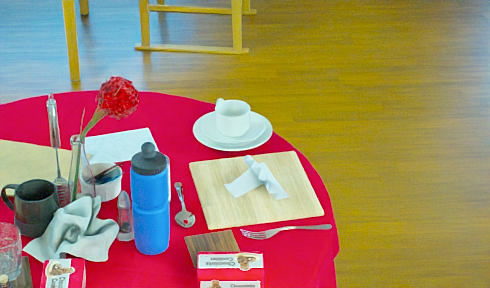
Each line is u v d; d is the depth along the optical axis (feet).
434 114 13.262
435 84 13.949
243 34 15.212
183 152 7.802
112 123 8.157
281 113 13.252
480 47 14.913
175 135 8.010
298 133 12.834
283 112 13.274
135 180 6.425
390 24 15.547
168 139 7.959
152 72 14.175
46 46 14.823
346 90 13.786
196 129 7.997
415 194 11.721
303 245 6.834
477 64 14.458
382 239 10.998
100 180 7.147
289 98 13.587
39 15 15.714
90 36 15.112
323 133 12.839
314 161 12.291
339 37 15.153
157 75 14.102
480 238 11.028
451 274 10.507
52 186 6.885
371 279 10.429
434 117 13.198
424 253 10.798
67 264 6.387
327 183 11.896
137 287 6.456
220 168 7.546
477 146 12.609
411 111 13.323
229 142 7.767
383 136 12.790
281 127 12.954
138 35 15.154
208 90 13.754
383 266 10.609
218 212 7.078
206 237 6.858
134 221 6.629
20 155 7.714
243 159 7.652
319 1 16.243
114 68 14.265
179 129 8.087
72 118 8.218
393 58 14.593
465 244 10.936
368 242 10.951
